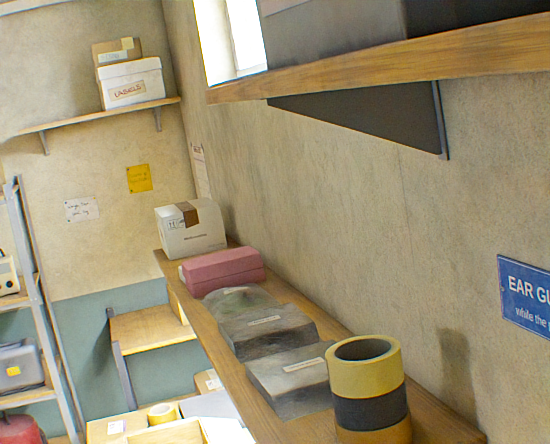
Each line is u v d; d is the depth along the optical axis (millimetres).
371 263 1201
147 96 2771
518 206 725
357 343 953
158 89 2780
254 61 2331
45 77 2900
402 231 1044
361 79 377
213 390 2904
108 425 2496
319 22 481
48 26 2869
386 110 833
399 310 1121
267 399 1124
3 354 2635
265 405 1122
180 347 3231
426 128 850
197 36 2314
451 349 961
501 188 751
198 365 3266
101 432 2446
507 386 822
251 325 1441
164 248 2421
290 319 1436
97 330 3116
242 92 655
